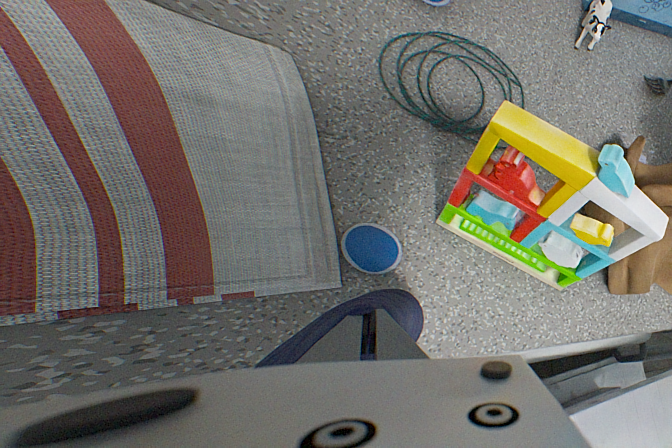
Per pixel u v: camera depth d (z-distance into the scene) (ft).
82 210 0.964
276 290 1.039
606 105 1.849
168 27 1.100
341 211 1.165
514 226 1.197
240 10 1.190
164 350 0.954
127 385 0.934
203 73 1.090
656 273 1.595
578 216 1.117
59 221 0.952
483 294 1.332
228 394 0.211
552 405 0.246
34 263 0.927
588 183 0.917
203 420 0.193
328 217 1.134
